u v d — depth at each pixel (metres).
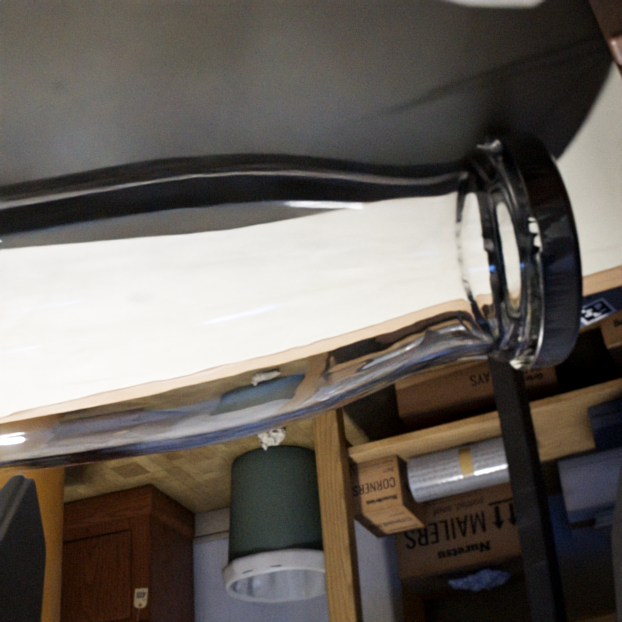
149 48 0.190
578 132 0.205
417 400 2.073
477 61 0.189
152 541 2.548
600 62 0.187
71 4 0.181
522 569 2.062
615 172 0.216
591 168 0.215
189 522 2.744
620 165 0.214
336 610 1.808
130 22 0.184
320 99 0.201
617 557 0.113
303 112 0.204
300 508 2.308
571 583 2.164
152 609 2.452
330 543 1.877
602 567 2.140
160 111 0.205
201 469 2.530
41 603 0.128
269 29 0.185
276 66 0.193
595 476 1.978
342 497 1.908
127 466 2.518
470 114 0.202
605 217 0.230
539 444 1.963
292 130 0.209
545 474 2.096
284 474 2.357
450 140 0.209
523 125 0.204
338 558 1.854
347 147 0.213
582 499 1.971
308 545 2.256
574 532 2.076
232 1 0.179
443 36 0.184
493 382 1.379
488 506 2.066
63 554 2.646
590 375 2.107
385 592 2.404
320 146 0.213
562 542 2.220
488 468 2.063
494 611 2.235
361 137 0.210
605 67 0.188
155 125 0.208
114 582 2.523
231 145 0.213
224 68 0.194
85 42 0.189
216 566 2.690
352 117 0.205
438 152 0.213
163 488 2.637
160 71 0.195
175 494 2.672
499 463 2.041
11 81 0.198
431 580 2.109
